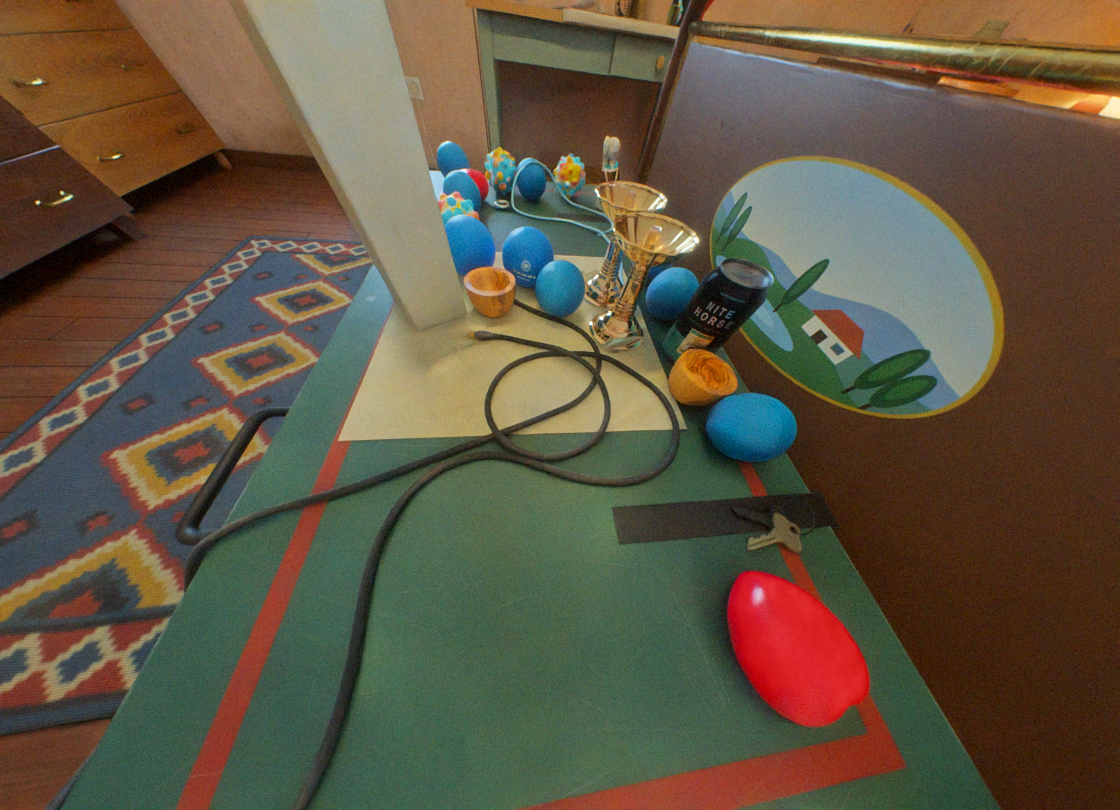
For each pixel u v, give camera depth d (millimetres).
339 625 145
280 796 114
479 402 234
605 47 1071
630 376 269
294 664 136
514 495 193
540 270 296
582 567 172
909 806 130
